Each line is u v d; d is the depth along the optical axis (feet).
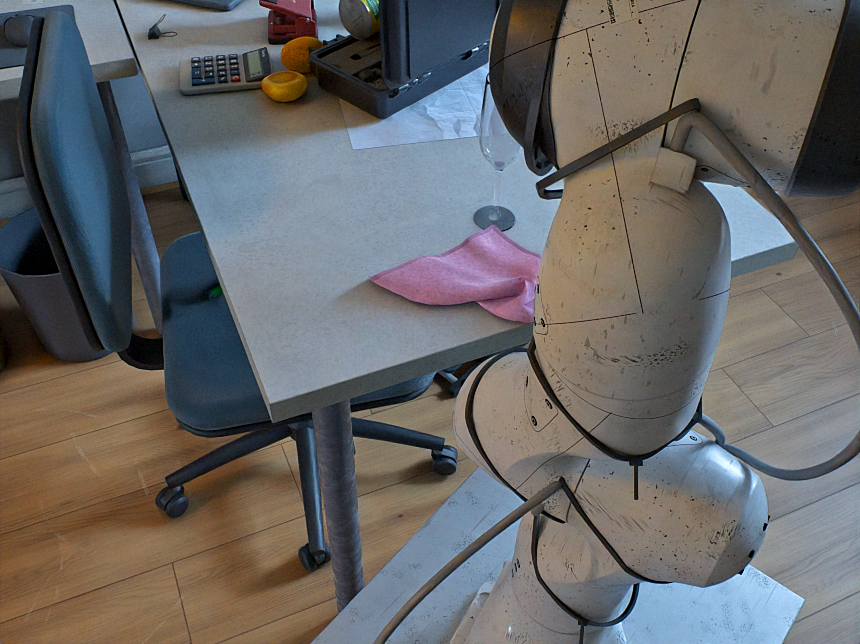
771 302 6.932
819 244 7.483
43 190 3.209
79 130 3.539
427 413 6.032
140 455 5.723
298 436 5.377
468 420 2.121
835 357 6.501
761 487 1.967
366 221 3.749
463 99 4.509
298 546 5.256
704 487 1.909
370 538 5.306
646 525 1.931
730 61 1.263
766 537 5.364
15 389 6.115
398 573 3.102
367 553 5.231
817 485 5.654
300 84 4.358
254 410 4.203
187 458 5.713
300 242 3.636
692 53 1.279
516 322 3.313
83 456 5.708
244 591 5.036
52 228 3.304
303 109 4.410
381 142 4.198
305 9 4.885
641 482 1.938
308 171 4.013
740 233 3.740
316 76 4.567
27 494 5.485
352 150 4.147
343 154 4.120
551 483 2.014
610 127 1.375
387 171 4.025
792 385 6.288
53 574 5.088
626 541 1.980
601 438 1.676
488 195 3.904
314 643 2.908
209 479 5.596
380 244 3.637
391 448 5.806
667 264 1.312
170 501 5.289
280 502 5.481
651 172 1.367
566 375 1.563
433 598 3.034
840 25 1.238
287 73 4.453
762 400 6.178
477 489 3.369
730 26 1.264
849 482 5.676
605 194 1.373
